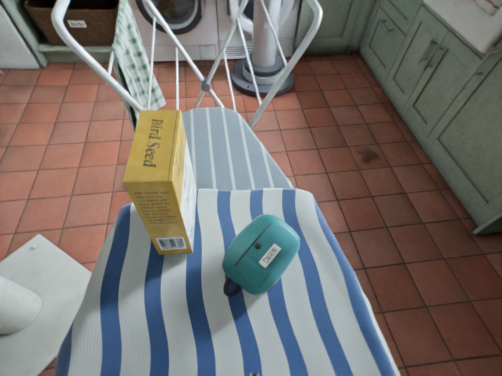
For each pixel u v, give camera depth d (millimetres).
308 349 372
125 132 1848
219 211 488
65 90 2062
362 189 1661
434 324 1250
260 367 358
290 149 1825
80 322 378
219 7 2070
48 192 1556
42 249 1356
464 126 1518
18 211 1482
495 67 1349
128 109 807
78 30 2084
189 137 591
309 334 382
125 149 1763
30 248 1357
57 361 361
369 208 1585
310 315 396
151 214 349
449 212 1592
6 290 1040
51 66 2215
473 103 1461
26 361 1103
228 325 385
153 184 305
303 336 381
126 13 830
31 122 1858
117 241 445
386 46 2086
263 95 2105
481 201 1456
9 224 1438
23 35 2031
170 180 303
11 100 1967
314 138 1894
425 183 1706
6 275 1282
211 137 593
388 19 2032
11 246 1373
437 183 1710
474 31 1399
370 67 2378
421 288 1336
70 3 2269
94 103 2001
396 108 2098
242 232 424
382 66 2136
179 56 2301
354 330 388
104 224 1460
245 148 579
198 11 2030
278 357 366
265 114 2015
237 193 511
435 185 1700
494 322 1268
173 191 317
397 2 1945
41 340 1142
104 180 1619
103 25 2075
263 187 524
